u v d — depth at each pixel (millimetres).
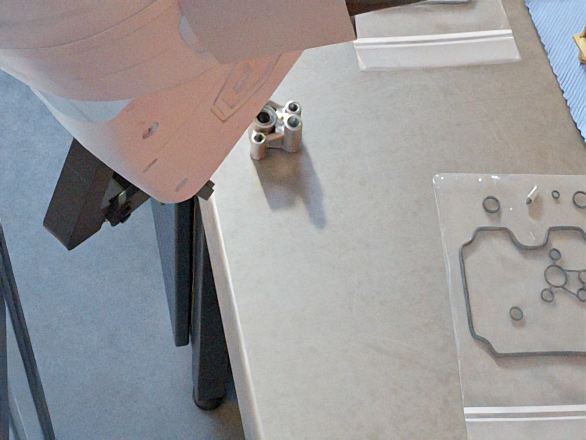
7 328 689
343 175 491
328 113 509
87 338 1415
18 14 171
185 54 212
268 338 444
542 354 452
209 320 1178
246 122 339
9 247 1472
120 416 1365
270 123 485
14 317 690
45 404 872
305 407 430
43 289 1445
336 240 473
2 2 167
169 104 269
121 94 222
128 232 1506
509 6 560
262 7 190
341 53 529
